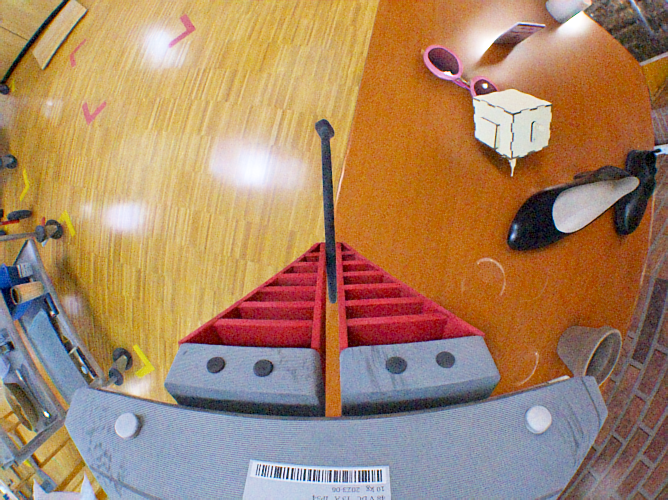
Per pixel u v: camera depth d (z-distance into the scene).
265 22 1.010
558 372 0.399
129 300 1.130
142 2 0.958
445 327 0.071
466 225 0.366
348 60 1.040
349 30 1.023
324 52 1.034
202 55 1.020
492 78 0.343
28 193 1.053
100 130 1.039
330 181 0.111
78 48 0.966
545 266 0.375
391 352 0.059
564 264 0.376
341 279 0.091
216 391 0.052
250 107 1.055
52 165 1.044
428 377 0.052
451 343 0.059
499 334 0.385
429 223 0.365
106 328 1.145
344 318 0.071
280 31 1.017
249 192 1.092
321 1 1.001
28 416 0.544
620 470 0.270
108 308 1.133
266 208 1.100
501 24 0.331
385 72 0.342
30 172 1.040
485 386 0.053
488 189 0.361
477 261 0.371
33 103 0.987
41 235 0.895
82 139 1.039
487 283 0.375
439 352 0.058
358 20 1.017
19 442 0.745
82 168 1.056
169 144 1.062
